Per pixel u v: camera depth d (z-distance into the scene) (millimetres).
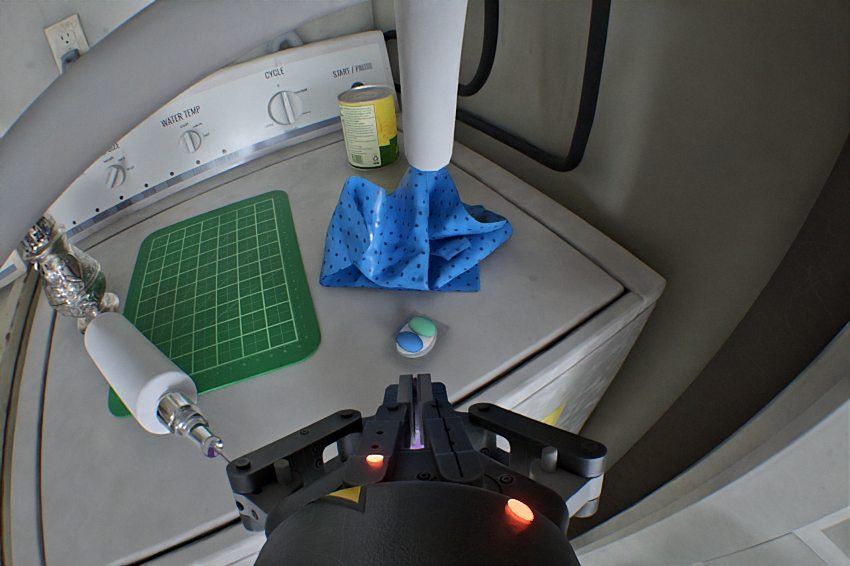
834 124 184
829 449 132
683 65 285
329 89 603
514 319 331
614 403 608
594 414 673
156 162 511
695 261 375
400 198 374
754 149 263
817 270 209
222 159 566
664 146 350
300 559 51
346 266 350
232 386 298
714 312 375
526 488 99
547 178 536
